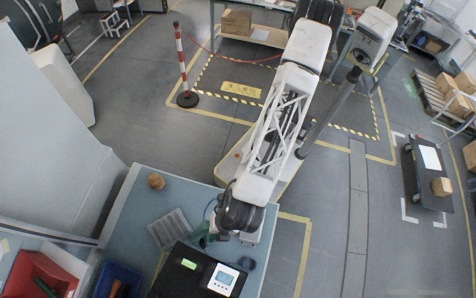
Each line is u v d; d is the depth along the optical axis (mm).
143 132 1990
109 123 2035
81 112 1800
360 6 2048
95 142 771
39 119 482
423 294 1210
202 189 927
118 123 2037
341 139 2030
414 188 1752
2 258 319
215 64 2529
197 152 1898
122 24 2837
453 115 2198
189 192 918
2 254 319
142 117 2083
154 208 873
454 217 1562
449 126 2256
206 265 468
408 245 1458
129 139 1944
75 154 669
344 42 2135
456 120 2160
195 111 2136
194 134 1995
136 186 919
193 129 2024
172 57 2601
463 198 1672
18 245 370
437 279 1260
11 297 322
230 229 512
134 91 2273
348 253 1458
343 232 1551
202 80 2370
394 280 1310
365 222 1588
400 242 1478
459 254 1351
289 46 392
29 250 406
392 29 416
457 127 2119
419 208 1638
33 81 429
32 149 477
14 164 422
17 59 362
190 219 857
